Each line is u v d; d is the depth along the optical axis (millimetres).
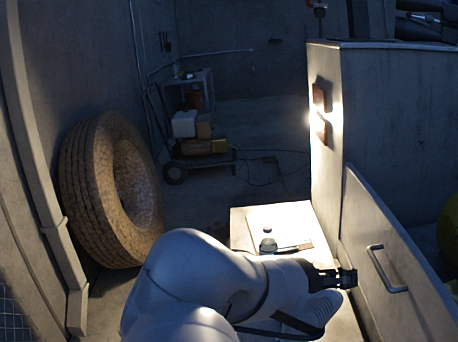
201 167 3351
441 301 457
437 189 1087
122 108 2963
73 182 1645
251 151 3982
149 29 4133
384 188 1088
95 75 2364
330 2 6087
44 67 1626
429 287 506
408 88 952
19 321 1151
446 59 903
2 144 1250
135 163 2344
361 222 911
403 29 1084
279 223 1460
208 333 153
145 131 3691
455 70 915
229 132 4791
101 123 1812
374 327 777
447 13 973
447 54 896
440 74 925
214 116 5768
